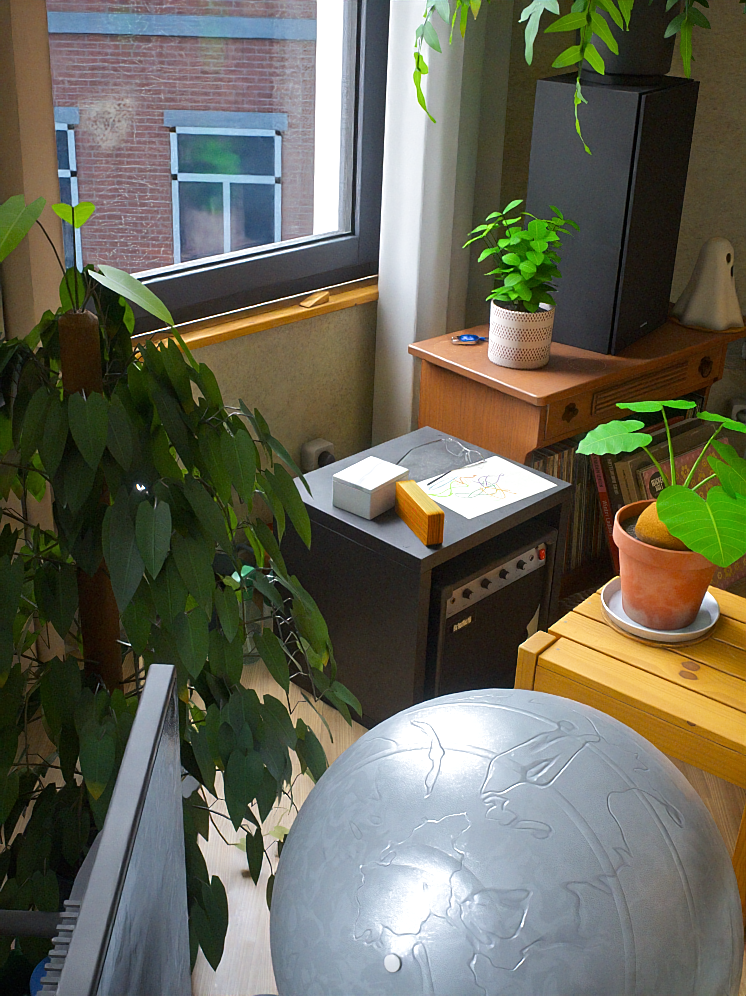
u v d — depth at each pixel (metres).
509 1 2.646
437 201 2.705
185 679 1.469
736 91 2.917
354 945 1.362
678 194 2.707
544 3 2.125
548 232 2.450
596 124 2.495
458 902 1.323
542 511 2.399
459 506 2.343
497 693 1.569
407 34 2.570
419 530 2.218
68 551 1.440
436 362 2.631
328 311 2.756
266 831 2.150
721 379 3.242
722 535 1.856
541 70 2.902
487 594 2.354
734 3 2.829
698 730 1.875
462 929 1.313
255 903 1.998
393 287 2.813
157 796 0.840
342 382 2.934
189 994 1.044
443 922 1.320
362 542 2.257
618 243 2.560
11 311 2.043
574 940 1.304
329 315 2.827
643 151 2.482
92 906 0.698
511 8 2.648
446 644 2.311
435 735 1.478
